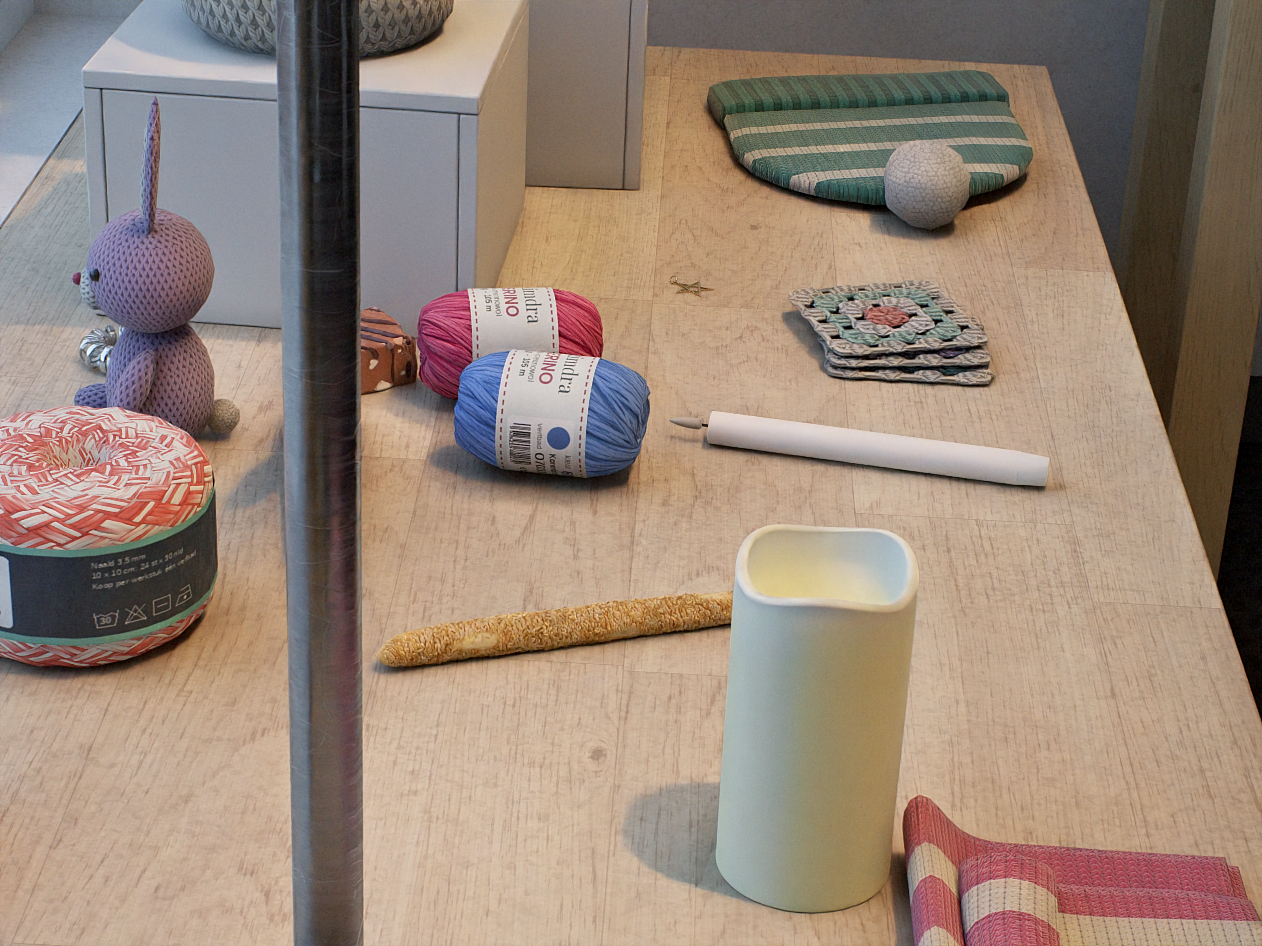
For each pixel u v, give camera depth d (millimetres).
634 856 1155
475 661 1296
